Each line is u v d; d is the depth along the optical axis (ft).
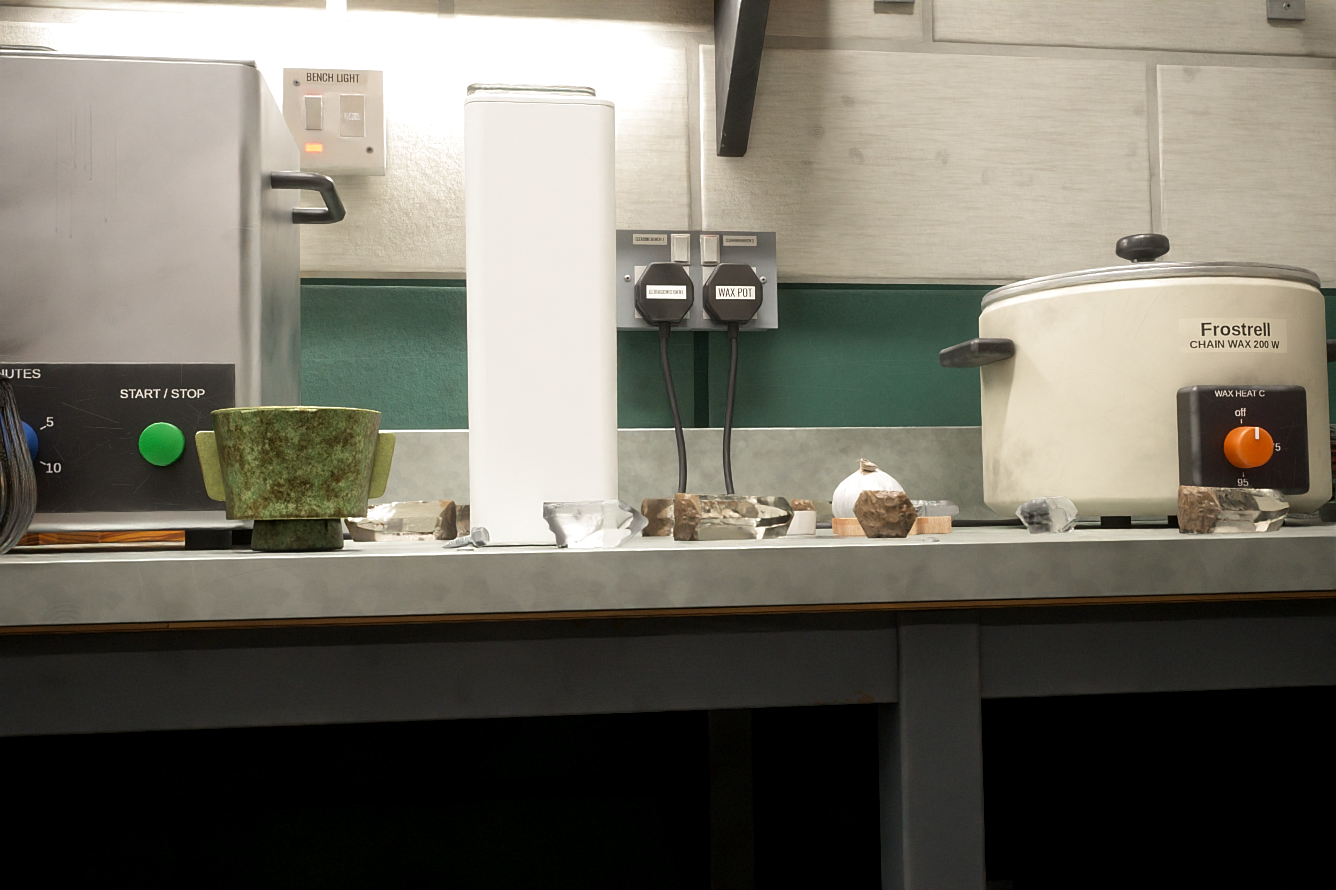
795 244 4.014
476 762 3.799
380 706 1.923
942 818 2.026
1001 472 3.067
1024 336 2.986
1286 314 2.830
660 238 3.818
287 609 1.830
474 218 2.192
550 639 1.964
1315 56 4.309
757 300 3.769
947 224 4.089
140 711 1.874
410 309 3.837
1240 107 4.258
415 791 3.776
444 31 3.895
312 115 3.671
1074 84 4.176
